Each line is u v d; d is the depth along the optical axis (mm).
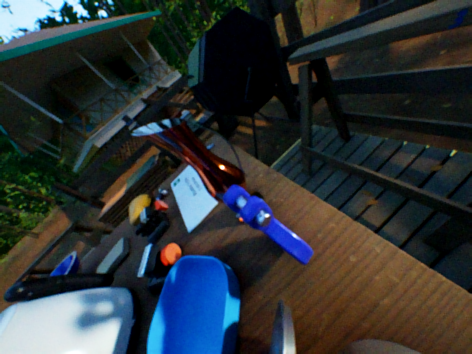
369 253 119
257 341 124
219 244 212
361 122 828
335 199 852
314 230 154
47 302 167
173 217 326
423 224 617
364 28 435
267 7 948
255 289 150
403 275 102
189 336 151
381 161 830
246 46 806
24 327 138
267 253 166
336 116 896
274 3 921
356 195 801
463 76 563
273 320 127
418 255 548
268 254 165
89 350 152
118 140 2270
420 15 321
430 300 89
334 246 135
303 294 127
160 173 2126
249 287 155
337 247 134
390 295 100
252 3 935
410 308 92
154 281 215
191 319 161
